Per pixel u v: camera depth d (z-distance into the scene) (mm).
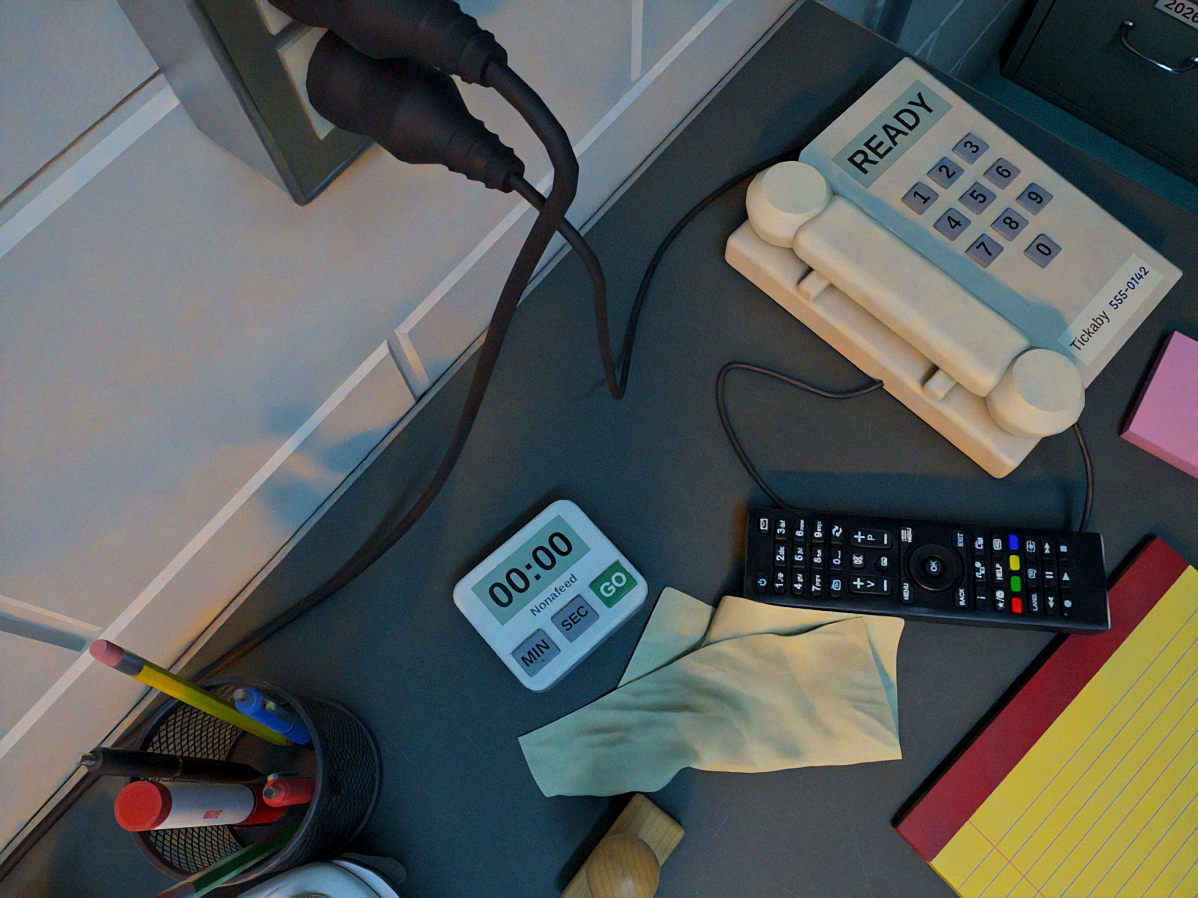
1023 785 441
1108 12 1341
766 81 601
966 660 470
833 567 464
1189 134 1407
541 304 544
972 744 447
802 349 532
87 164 264
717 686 453
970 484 503
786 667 466
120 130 267
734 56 611
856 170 524
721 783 450
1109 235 520
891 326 487
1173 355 519
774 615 464
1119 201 567
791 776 451
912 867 436
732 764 441
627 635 475
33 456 312
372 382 477
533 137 460
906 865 436
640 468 507
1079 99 1486
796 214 491
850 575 464
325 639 475
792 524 475
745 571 467
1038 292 506
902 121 536
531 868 437
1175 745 447
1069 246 516
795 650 466
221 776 403
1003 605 453
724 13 556
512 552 469
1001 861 429
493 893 433
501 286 534
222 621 481
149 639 447
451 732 459
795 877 435
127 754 338
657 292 546
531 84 429
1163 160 1472
